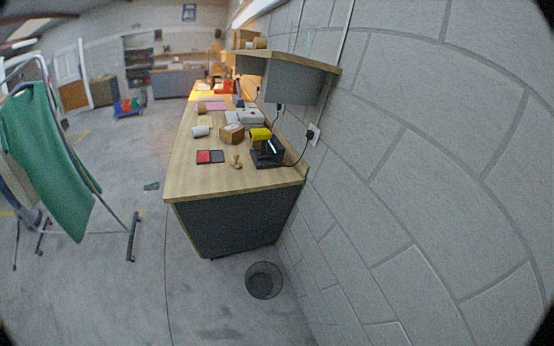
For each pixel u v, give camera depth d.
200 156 0.754
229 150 0.859
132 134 2.323
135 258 0.955
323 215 0.677
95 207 1.142
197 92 1.719
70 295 0.418
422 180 0.287
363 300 0.440
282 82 0.520
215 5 3.100
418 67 0.245
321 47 0.544
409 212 0.320
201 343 0.632
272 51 0.371
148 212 1.324
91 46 2.151
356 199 0.497
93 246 0.854
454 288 0.163
